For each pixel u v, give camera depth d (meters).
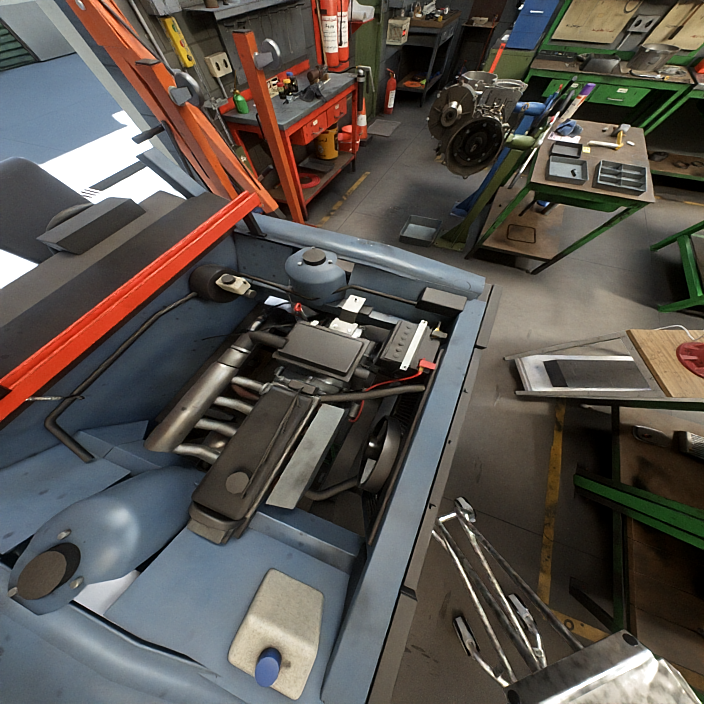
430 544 1.109
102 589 1.035
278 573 0.504
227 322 1.092
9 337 0.557
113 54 0.882
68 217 0.699
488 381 1.494
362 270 0.800
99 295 0.636
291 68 1.792
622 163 1.294
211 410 0.984
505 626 0.520
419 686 0.906
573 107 1.531
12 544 0.448
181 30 1.154
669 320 1.718
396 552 0.455
